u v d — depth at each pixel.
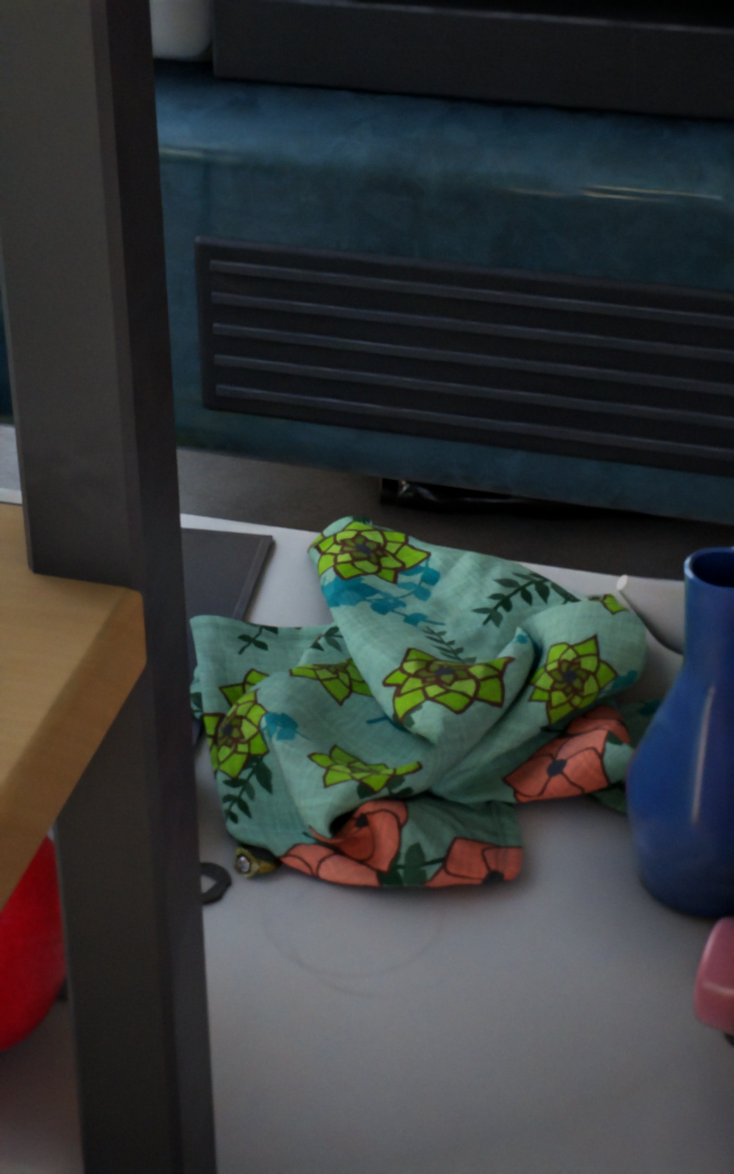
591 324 2.026
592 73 2.003
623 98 2.006
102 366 0.578
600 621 1.038
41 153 0.553
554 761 0.998
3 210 0.564
